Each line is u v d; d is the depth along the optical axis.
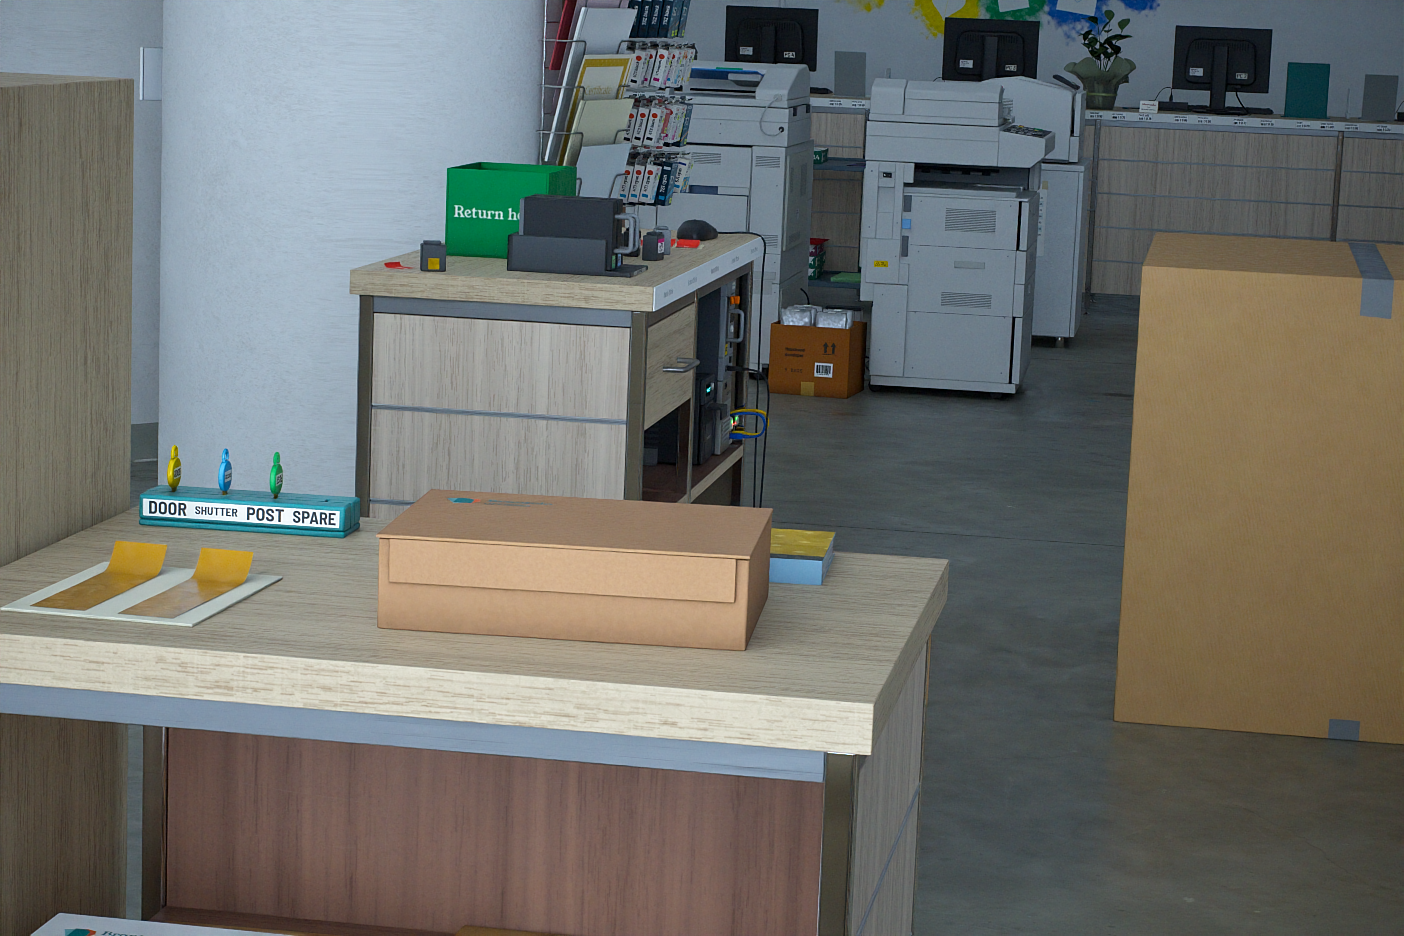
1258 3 16.783
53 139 2.682
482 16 6.431
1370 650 5.863
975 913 4.686
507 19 6.483
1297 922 4.707
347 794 2.910
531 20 6.554
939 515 8.272
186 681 2.312
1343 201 13.461
